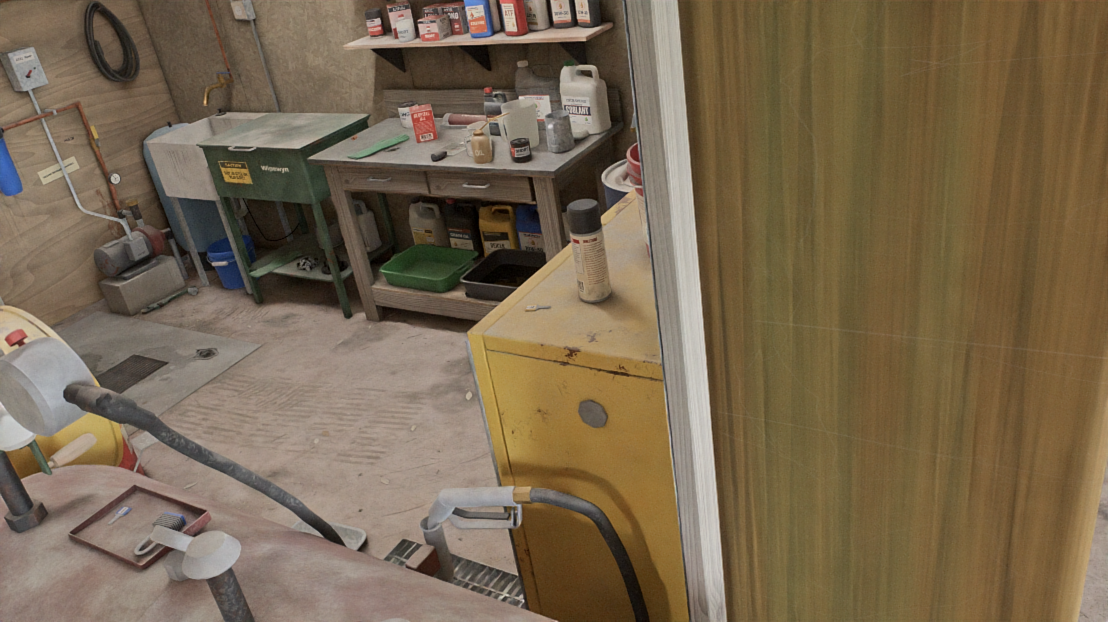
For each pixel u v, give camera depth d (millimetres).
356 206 4582
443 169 3588
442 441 3368
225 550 1368
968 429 196
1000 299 179
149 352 4413
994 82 160
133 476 2071
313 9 4344
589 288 1754
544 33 3569
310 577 1569
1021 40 155
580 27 3568
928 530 214
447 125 4029
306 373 3994
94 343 4603
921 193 176
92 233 4904
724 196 199
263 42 4625
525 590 2077
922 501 211
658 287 1228
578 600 1987
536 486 1867
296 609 1480
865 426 209
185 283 5157
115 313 4920
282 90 4726
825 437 217
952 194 174
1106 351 173
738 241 203
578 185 4052
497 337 1709
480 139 3477
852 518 224
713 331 218
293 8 4407
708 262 209
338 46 4378
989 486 200
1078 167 160
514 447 1842
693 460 1351
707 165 197
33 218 4618
